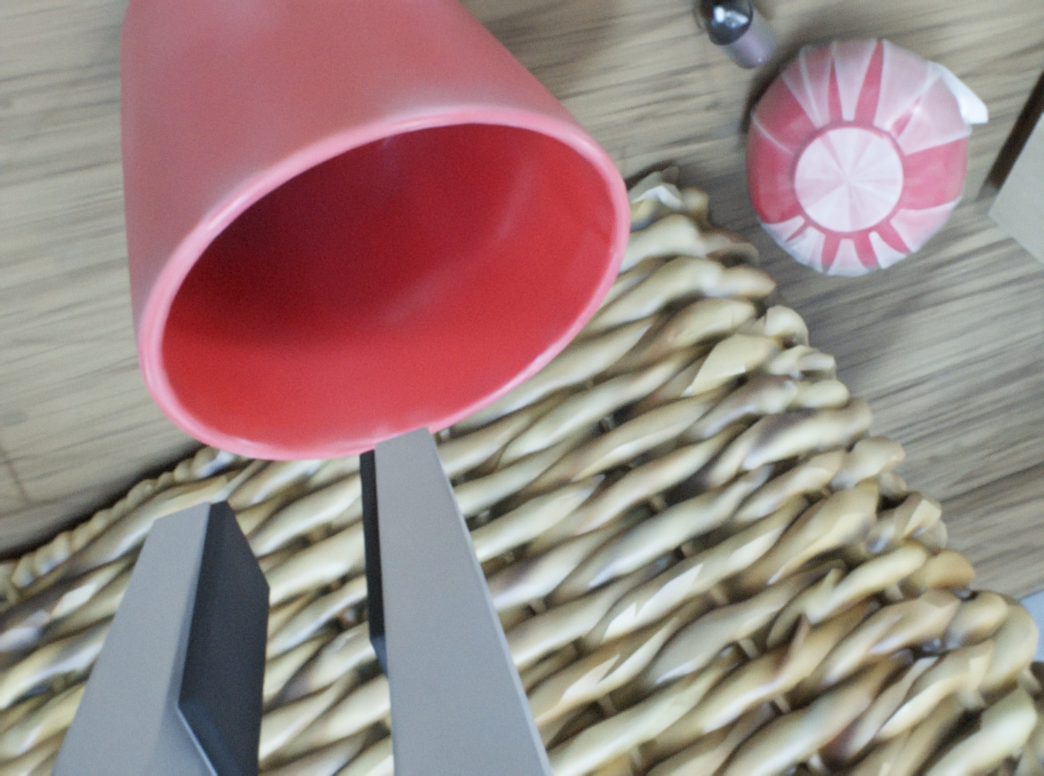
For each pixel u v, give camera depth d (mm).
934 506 339
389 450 123
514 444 376
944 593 322
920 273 549
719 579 336
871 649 314
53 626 400
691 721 322
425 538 105
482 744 79
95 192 318
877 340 585
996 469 820
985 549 802
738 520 342
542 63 349
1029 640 314
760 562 335
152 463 420
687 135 402
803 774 309
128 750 90
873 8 391
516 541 361
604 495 357
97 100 296
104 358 369
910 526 334
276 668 370
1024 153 469
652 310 382
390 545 106
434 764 79
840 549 333
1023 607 323
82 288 342
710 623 328
